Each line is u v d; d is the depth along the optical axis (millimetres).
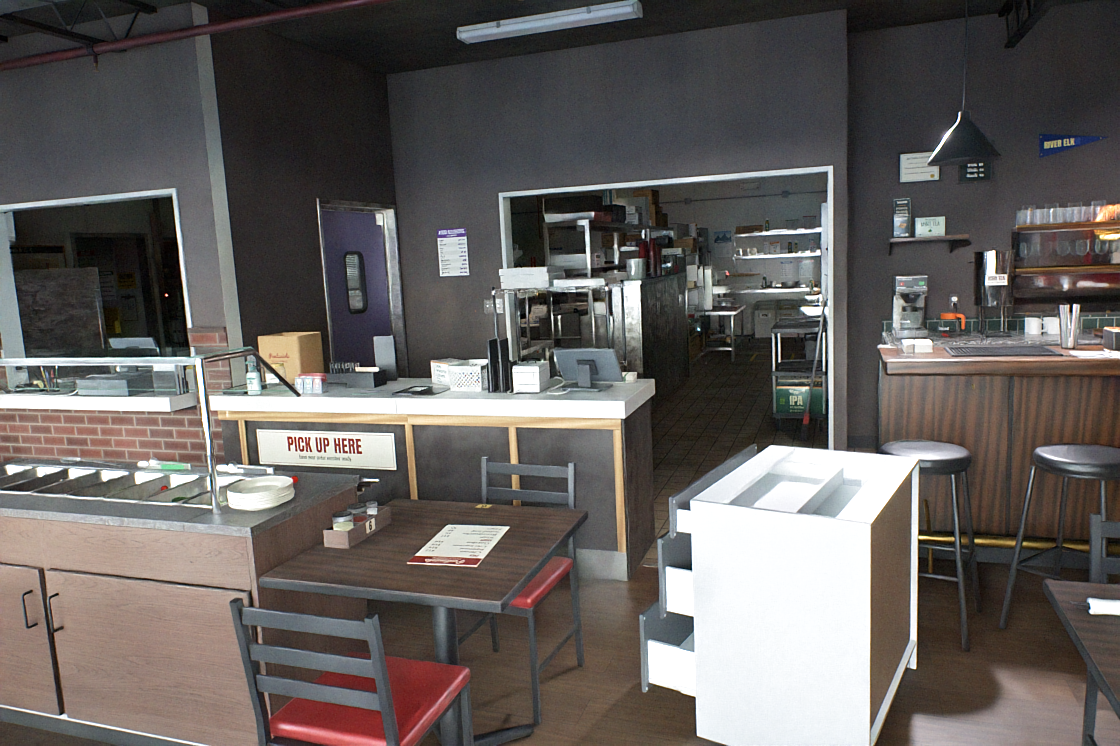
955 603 3536
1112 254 5541
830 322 5579
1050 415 3777
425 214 6501
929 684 2904
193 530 2454
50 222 8482
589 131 5953
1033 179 5635
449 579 2192
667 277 8613
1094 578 2209
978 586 3420
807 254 13538
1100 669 1578
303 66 5434
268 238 5098
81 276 6006
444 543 2468
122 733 2769
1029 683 2878
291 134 5314
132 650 2592
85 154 4908
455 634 2538
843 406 5647
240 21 3799
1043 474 3825
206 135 4599
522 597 2713
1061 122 5529
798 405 6965
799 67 5412
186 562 2483
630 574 3979
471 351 6549
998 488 3899
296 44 5364
